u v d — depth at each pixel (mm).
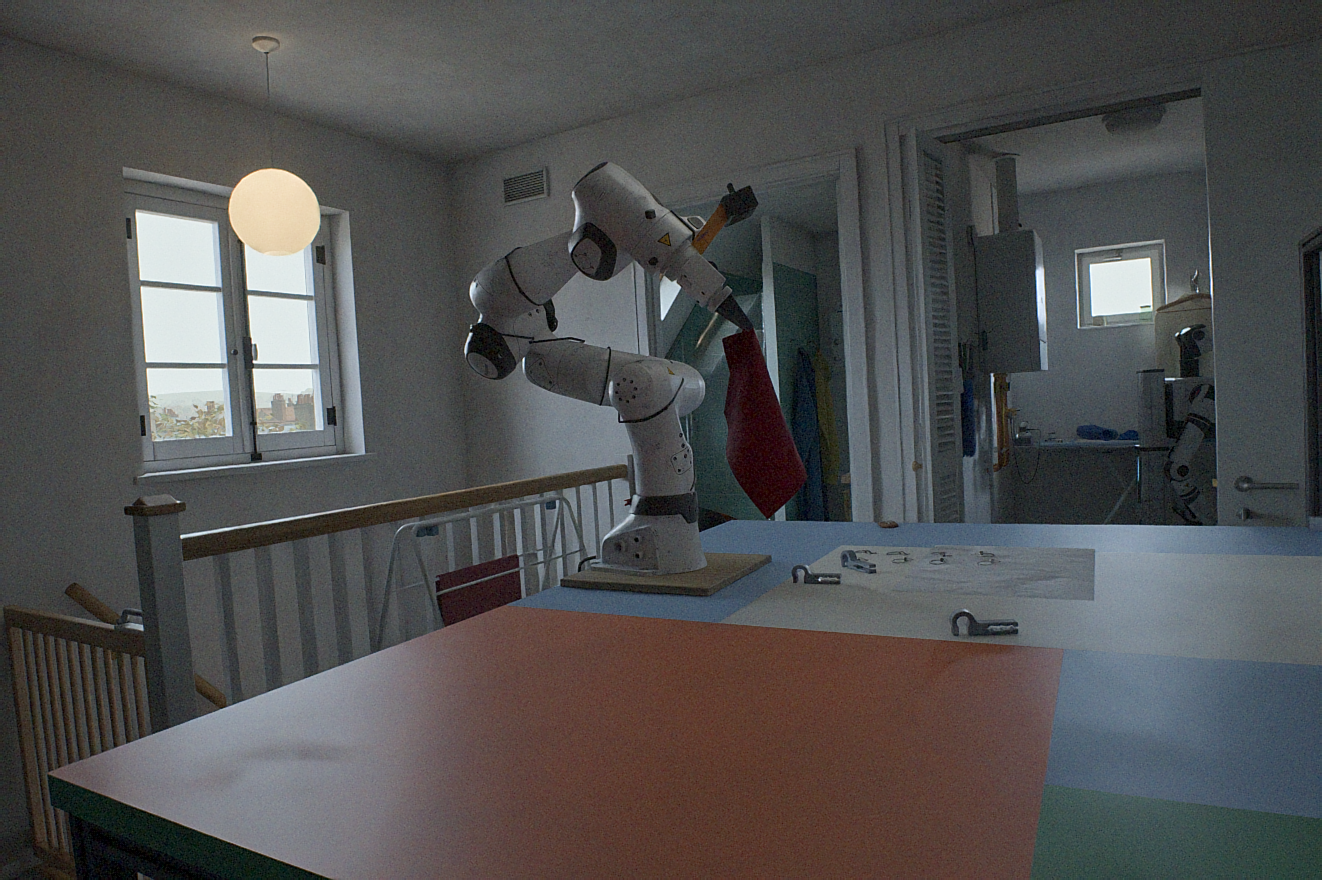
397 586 2396
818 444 5514
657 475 1503
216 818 666
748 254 5782
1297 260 1950
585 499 3577
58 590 2388
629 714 858
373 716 890
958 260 3800
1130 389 4909
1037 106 2564
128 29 2320
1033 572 1388
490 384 3806
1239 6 2278
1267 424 2009
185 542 1823
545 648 1118
